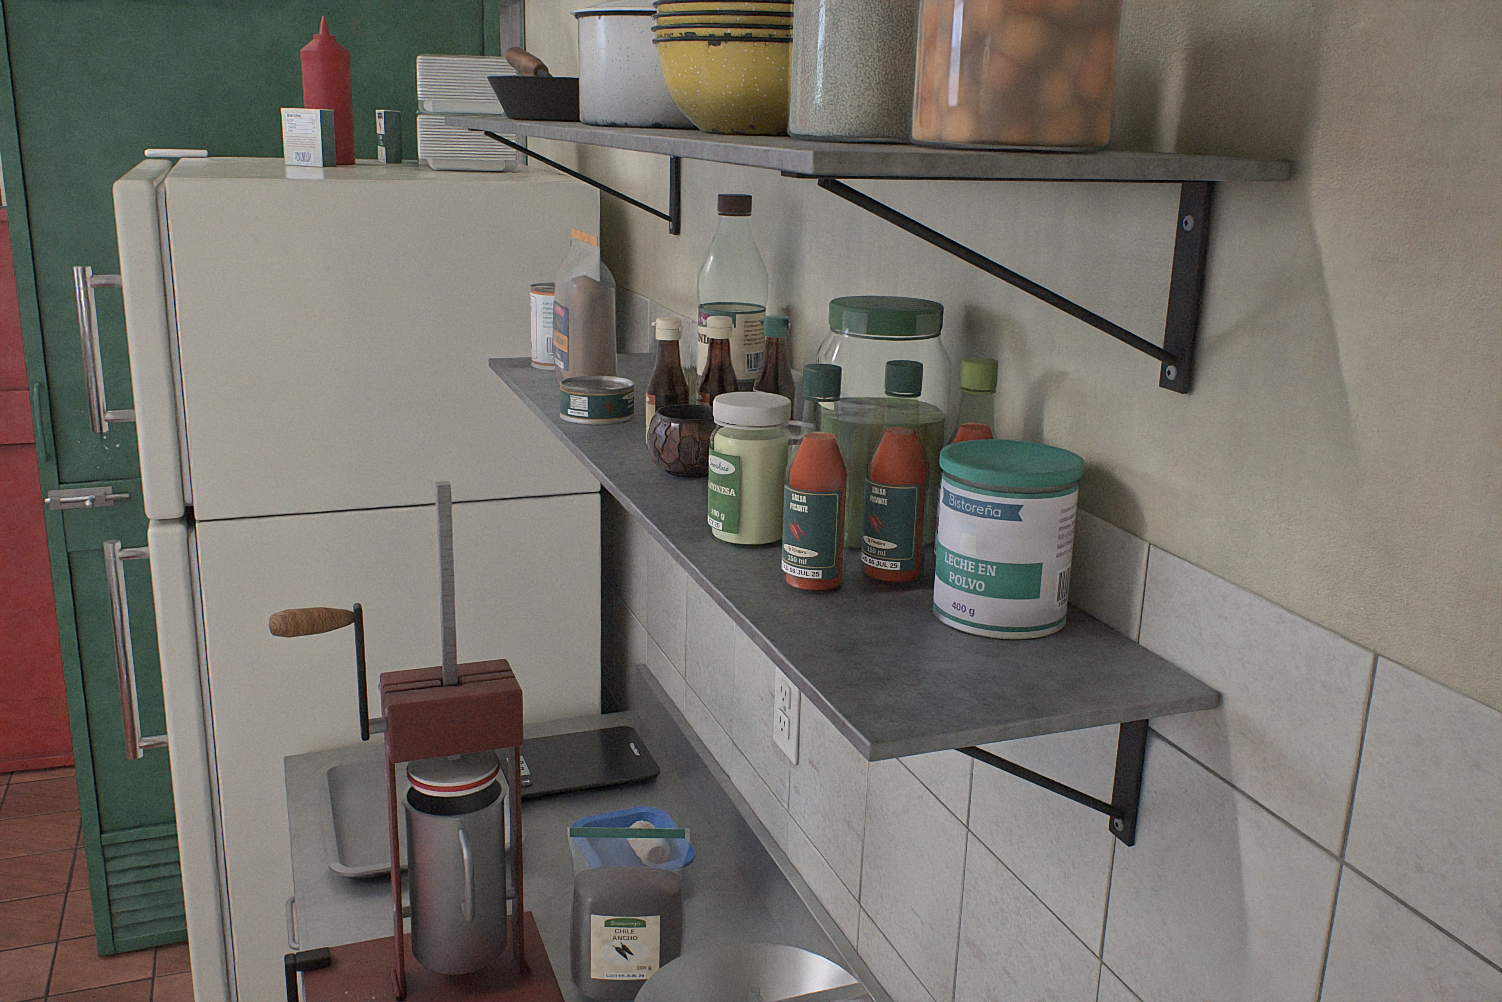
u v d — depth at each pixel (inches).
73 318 101.23
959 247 30.99
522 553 82.53
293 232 72.89
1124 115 35.92
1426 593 27.68
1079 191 38.08
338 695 80.76
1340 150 28.99
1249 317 31.99
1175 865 35.97
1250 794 32.98
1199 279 33.21
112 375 103.25
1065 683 33.77
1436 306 26.94
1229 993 34.26
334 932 62.08
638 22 46.38
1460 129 26.12
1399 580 28.32
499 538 81.74
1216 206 32.79
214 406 73.83
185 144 100.80
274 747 80.20
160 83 99.17
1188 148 33.60
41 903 122.76
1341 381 29.43
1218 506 33.50
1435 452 27.22
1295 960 31.91
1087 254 37.93
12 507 138.75
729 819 69.31
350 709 81.26
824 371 37.84
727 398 43.23
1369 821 29.43
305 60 87.59
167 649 76.43
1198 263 33.08
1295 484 30.96
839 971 49.07
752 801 68.02
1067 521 36.19
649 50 46.55
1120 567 37.34
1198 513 34.24
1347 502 29.52
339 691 80.71
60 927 119.45
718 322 54.36
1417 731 28.02
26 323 99.75
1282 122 30.54
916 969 51.43
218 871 81.51
